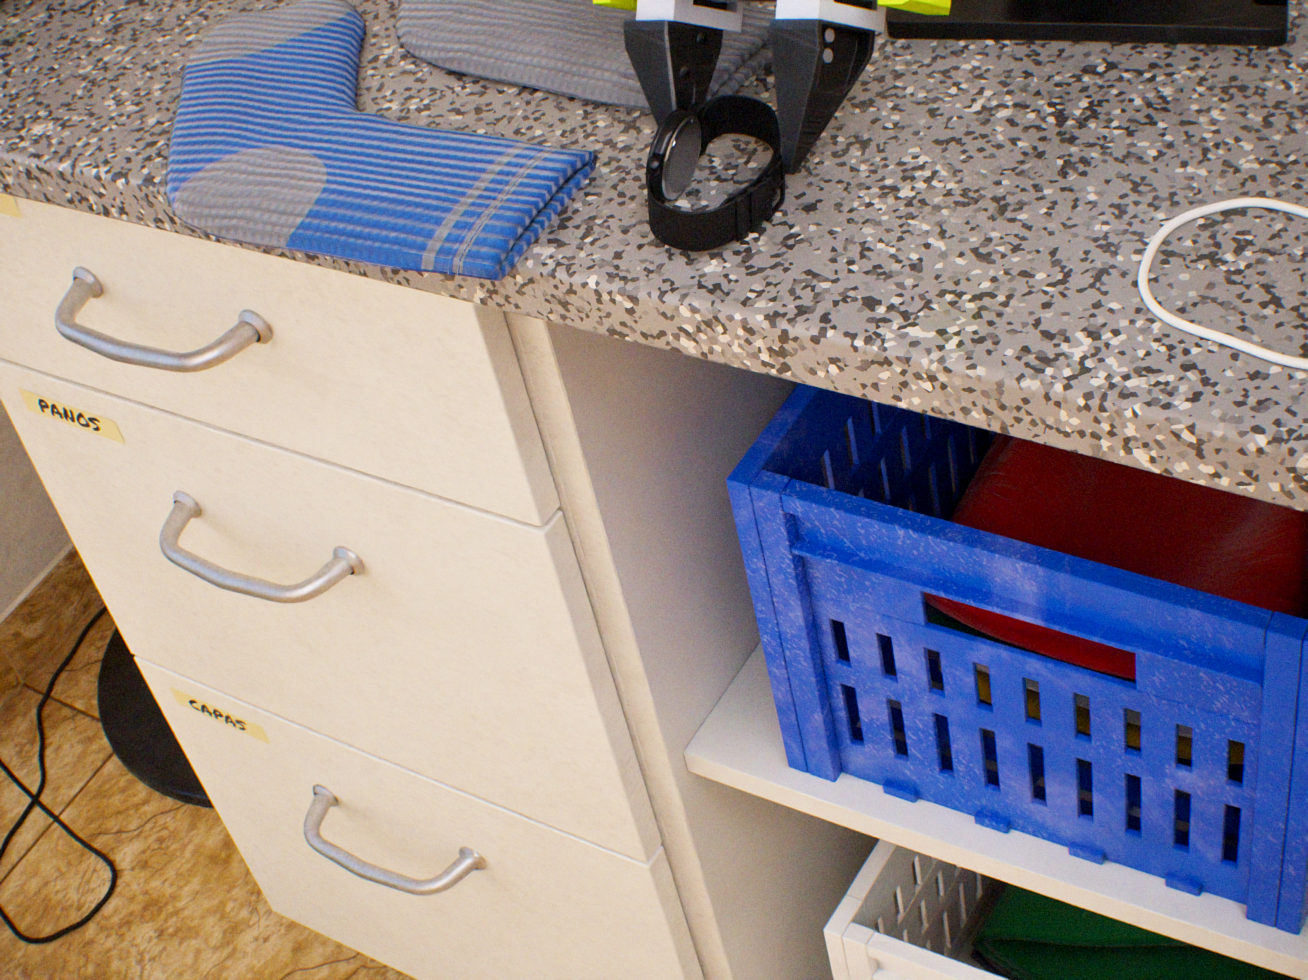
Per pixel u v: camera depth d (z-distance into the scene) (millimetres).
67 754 1923
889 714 1033
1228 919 972
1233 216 743
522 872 1278
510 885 1303
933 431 1134
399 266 817
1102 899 1002
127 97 984
